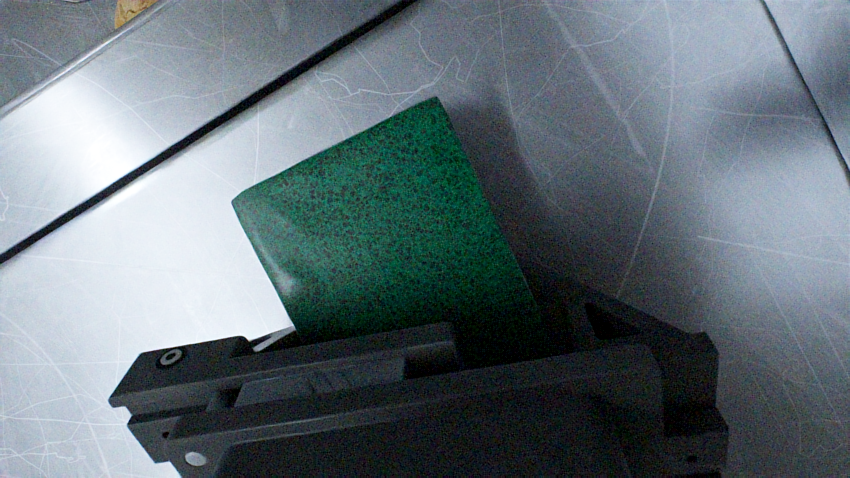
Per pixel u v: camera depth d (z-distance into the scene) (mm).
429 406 109
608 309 157
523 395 107
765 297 187
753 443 194
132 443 208
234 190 193
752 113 179
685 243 186
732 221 184
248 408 118
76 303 202
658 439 113
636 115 181
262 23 184
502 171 186
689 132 181
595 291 166
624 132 182
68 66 190
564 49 180
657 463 117
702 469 145
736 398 192
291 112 188
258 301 197
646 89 180
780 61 177
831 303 186
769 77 177
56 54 471
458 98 184
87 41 468
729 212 184
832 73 162
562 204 187
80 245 199
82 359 204
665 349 138
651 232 186
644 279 188
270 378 128
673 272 187
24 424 209
